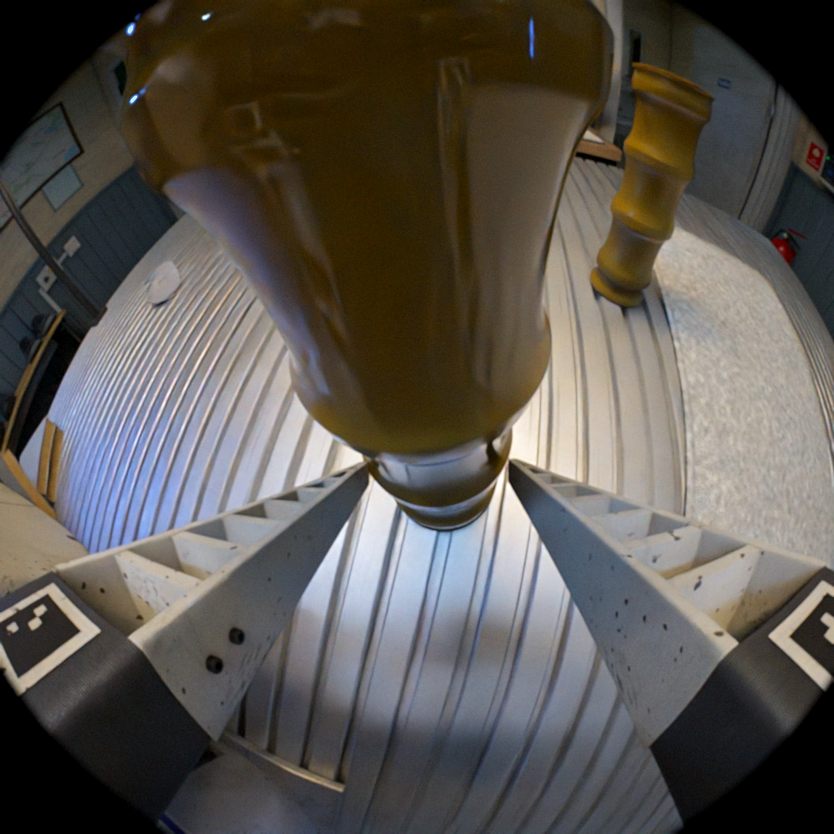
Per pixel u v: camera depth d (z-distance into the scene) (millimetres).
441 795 99
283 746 125
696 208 400
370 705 147
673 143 107
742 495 163
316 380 56
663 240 187
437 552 206
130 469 255
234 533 58
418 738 131
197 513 231
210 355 309
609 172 459
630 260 225
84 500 244
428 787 105
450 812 91
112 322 440
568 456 212
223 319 337
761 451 174
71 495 253
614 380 239
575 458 211
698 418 203
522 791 92
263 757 110
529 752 114
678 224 355
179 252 509
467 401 55
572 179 448
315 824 69
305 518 65
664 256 303
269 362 288
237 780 76
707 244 322
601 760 93
